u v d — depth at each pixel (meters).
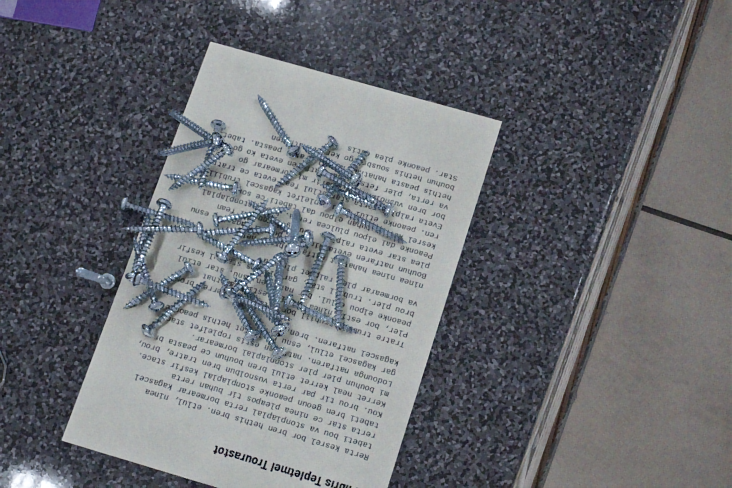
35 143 0.819
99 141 0.819
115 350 0.787
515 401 0.777
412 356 0.784
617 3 0.837
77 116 0.823
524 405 0.776
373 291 0.794
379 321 0.789
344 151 0.815
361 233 0.802
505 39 0.832
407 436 0.773
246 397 0.779
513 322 0.788
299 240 0.793
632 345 1.745
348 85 0.825
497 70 0.827
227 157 0.815
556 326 0.788
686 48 1.448
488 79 0.826
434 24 0.835
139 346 0.788
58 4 0.840
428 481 0.767
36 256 0.802
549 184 0.809
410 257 0.798
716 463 1.707
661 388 1.731
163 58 0.832
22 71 0.831
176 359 0.785
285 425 0.775
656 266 1.770
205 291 0.795
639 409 1.725
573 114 0.819
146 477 0.769
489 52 0.830
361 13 0.837
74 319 0.792
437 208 0.806
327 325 0.789
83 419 0.778
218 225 0.800
